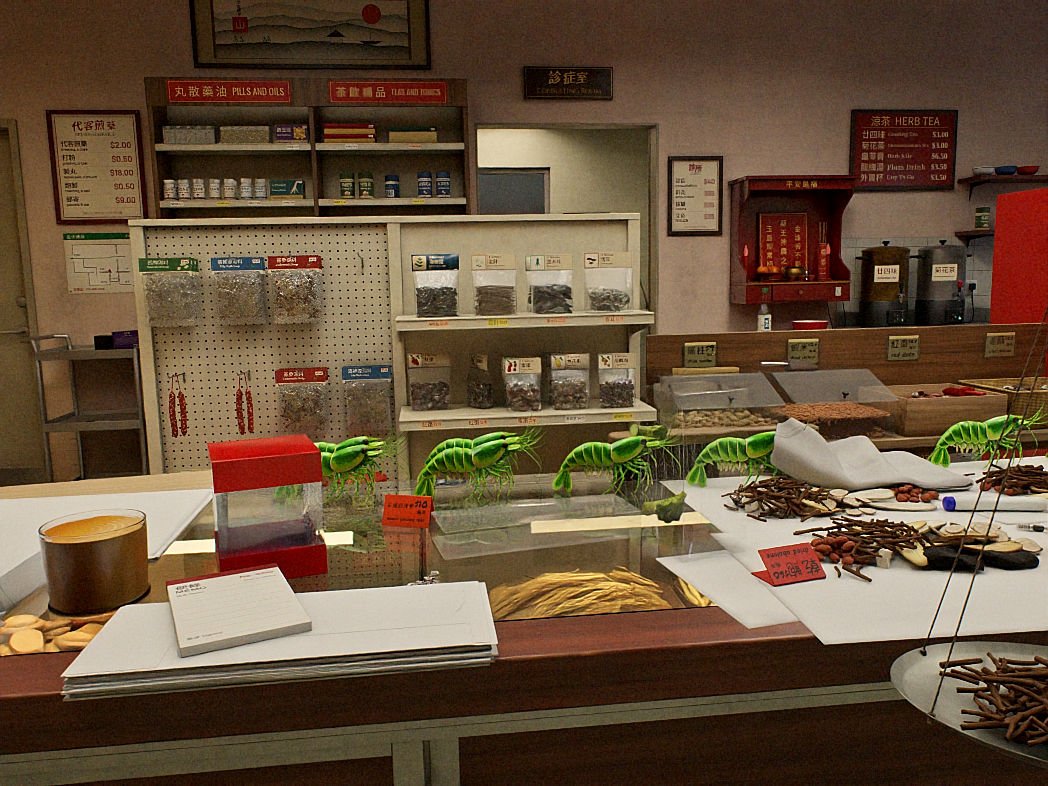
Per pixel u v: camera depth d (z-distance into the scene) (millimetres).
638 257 2759
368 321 2699
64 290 4415
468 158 4313
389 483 2780
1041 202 3045
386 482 2590
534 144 7245
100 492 1997
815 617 685
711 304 4851
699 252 4800
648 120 4661
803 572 768
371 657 603
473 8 4468
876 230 4910
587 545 2894
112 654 604
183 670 584
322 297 2671
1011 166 4782
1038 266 3072
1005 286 3250
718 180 4749
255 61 4367
